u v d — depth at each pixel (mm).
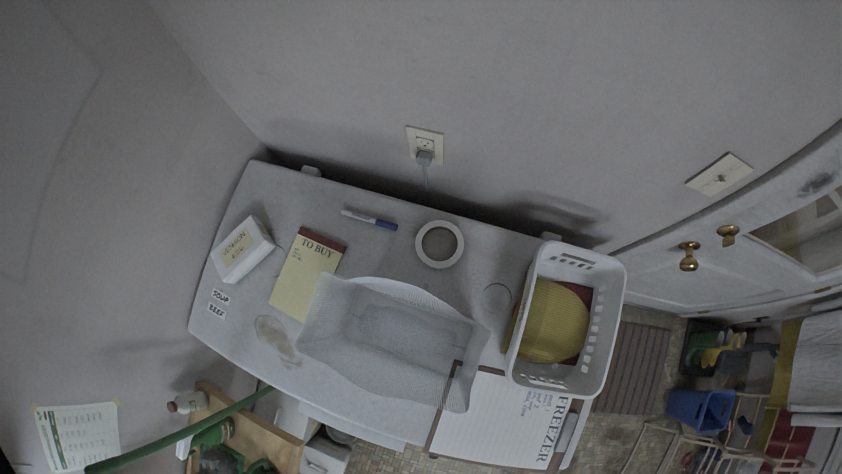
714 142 283
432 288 635
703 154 314
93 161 290
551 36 267
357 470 1156
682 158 344
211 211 666
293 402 1000
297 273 642
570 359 565
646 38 216
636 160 397
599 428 1185
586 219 651
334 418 559
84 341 273
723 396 921
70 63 173
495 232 671
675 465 1016
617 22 217
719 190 351
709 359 1214
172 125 469
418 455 1190
